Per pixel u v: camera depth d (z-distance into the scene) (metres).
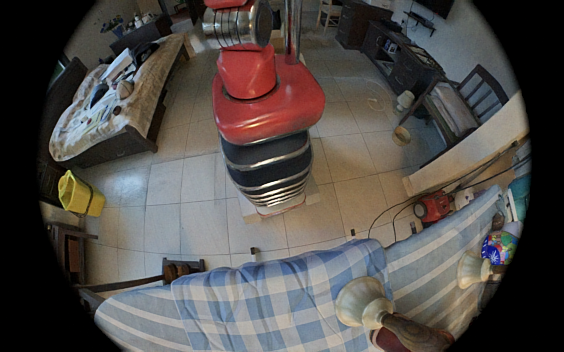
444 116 0.868
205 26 0.242
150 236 0.995
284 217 1.085
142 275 0.845
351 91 1.611
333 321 0.162
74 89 1.129
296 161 0.574
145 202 1.114
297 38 0.402
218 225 1.059
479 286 0.132
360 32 1.781
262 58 0.328
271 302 0.178
